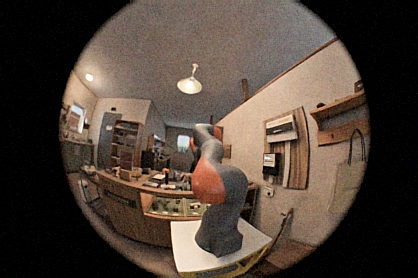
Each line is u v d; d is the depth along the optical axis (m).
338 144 0.221
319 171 0.329
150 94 1.994
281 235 0.332
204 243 0.205
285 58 0.831
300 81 0.518
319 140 0.370
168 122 4.550
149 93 1.943
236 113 1.606
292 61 0.824
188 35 0.711
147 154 2.021
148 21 0.335
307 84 0.456
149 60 0.991
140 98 2.122
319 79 0.332
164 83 1.645
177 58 1.074
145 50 0.777
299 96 0.552
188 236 0.266
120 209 0.344
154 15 0.285
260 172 0.903
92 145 1.129
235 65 1.210
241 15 0.413
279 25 0.382
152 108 2.506
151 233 0.384
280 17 0.264
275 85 0.813
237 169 0.341
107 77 0.915
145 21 0.313
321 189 0.260
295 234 0.222
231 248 0.167
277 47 0.711
